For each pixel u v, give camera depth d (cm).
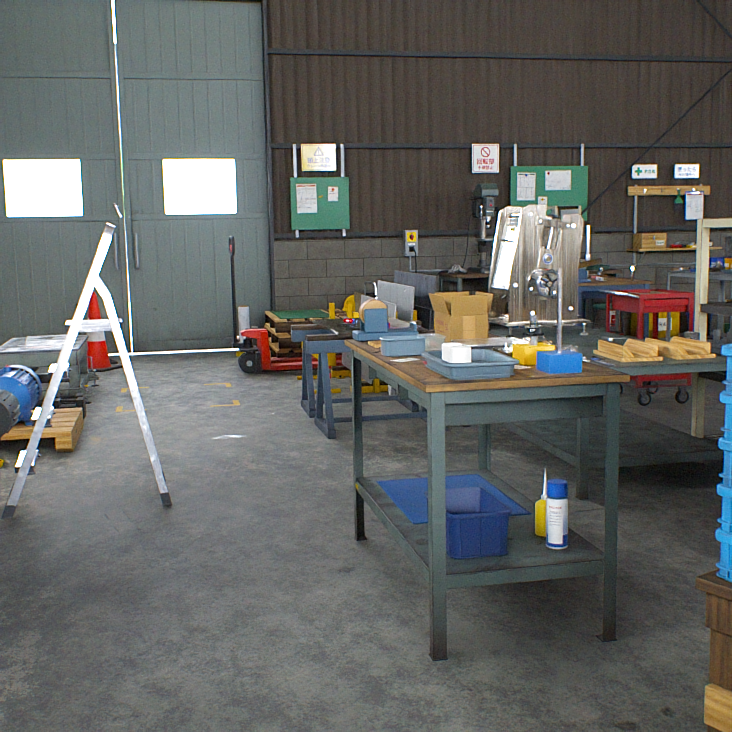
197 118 1023.4
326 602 330.3
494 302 607.6
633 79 1106.3
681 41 1111.0
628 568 357.5
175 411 698.0
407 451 555.7
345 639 299.8
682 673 272.5
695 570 354.0
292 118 1034.1
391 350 330.8
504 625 308.1
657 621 308.8
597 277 762.5
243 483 491.2
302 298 1051.4
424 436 595.7
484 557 295.6
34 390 610.5
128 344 1037.2
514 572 285.6
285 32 1018.3
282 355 926.6
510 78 1077.1
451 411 285.0
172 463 537.7
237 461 539.4
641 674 272.4
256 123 1036.7
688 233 1135.3
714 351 838.3
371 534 403.9
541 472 501.5
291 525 418.6
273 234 1037.0
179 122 1019.6
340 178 1041.8
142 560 377.0
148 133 1015.2
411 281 812.3
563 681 269.1
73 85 993.6
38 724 251.0
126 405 727.1
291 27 1021.8
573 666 278.2
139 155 1013.3
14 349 727.7
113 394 779.6
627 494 456.9
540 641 295.6
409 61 1049.3
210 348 1056.0
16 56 978.2
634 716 249.0
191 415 681.1
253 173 1043.2
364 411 683.3
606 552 290.5
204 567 367.6
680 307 677.4
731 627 216.7
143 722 251.0
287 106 1029.1
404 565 365.5
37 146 993.9
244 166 1039.6
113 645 298.8
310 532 408.2
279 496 465.4
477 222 1091.2
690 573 351.0
